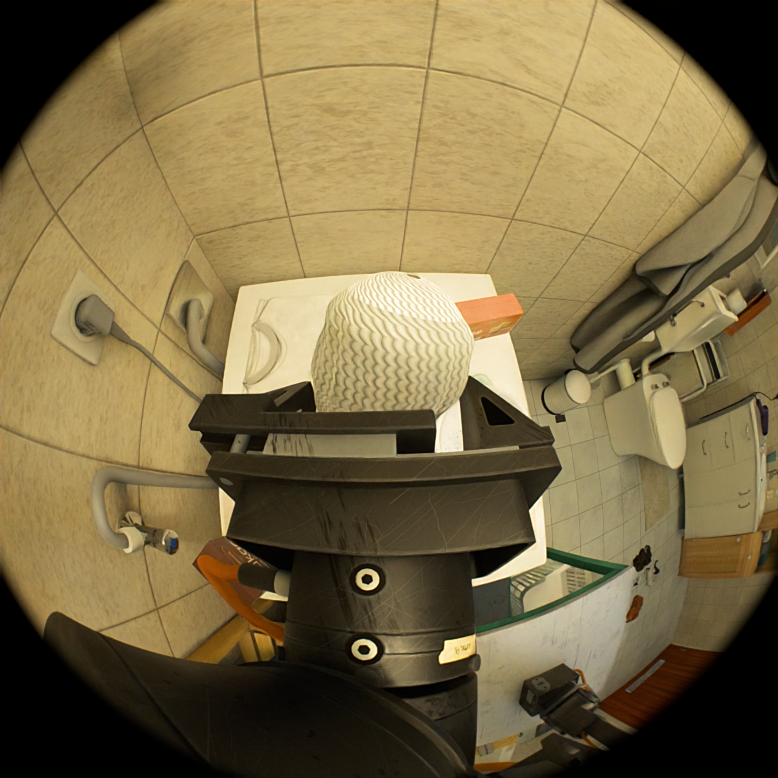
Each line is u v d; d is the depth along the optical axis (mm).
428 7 93
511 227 456
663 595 822
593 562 440
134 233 225
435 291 104
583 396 1137
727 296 522
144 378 277
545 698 166
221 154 258
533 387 1403
